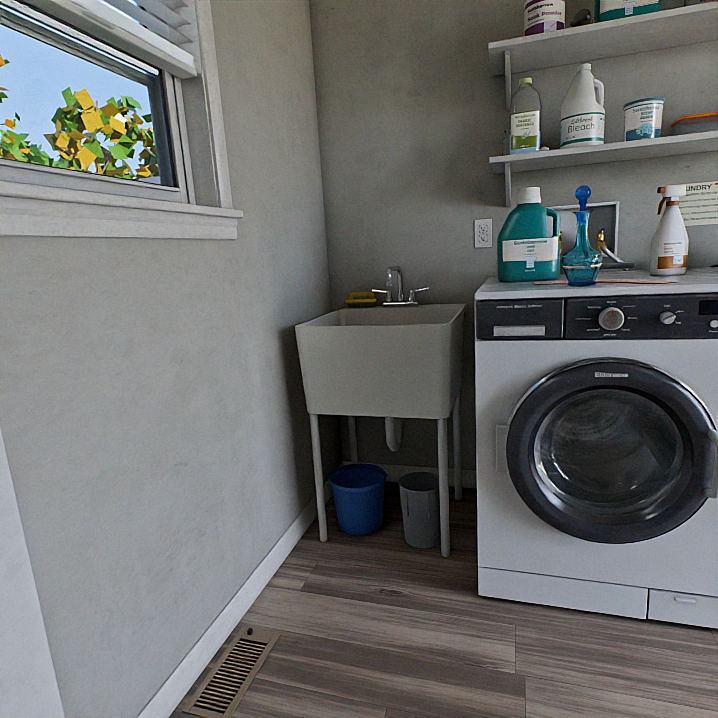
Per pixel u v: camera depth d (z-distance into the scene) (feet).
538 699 4.031
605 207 6.288
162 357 4.052
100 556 3.456
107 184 3.840
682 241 4.922
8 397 2.824
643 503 4.561
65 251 3.177
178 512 4.253
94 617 3.409
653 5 5.266
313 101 7.024
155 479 3.979
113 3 3.754
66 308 3.186
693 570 4.472
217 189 4.766
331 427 7.768
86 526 3.342
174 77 4.542
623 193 6.231
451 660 4.467
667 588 4.575
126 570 3.687
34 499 2.980
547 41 5.362
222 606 4.898
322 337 5.747
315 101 7.094
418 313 6.976
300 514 6.623
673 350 4.138
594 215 6.344
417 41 6.555
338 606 5.246
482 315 4.521
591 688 4.099
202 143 4.688
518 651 4.518
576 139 5.614
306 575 5.792
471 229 6.862
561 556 4.810
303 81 6.693
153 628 3.965
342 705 4.089
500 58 5.764
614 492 5.464
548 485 4.842
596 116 5.530
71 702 3.235
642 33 5.311
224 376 4.914
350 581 5.635
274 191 5.908
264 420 5.699
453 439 7.599
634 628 4.698
